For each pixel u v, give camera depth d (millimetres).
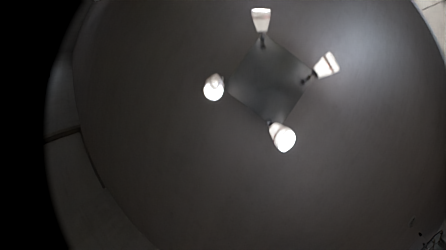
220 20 483
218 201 618
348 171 580
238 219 633
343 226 637
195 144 576
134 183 635
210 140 571
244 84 503
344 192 599
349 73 509
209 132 566
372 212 624
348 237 655
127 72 518
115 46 476
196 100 545
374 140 553
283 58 483
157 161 598
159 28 479
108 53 480
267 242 657
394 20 417
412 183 594
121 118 566
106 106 554
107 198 620
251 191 604
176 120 560
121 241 489
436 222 758
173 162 594
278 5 466
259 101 512
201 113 553
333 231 642
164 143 580
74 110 504
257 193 604
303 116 546
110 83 525
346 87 520
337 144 561
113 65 503
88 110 561
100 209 478
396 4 377
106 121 572
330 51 497
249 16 480
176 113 555
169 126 566
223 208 624
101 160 635
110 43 464
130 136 582
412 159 564
